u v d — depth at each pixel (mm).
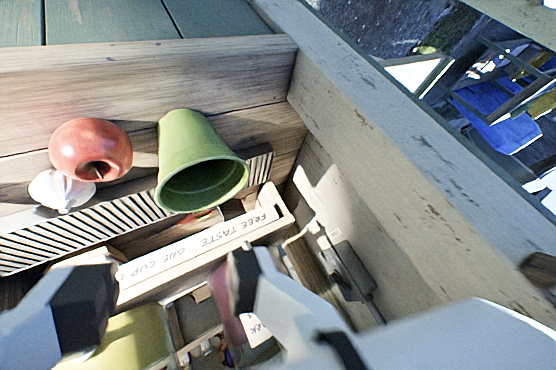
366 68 283
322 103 281
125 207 336
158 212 395
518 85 3583
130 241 493
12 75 173
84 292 53
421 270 229
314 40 300
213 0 339
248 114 340
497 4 520
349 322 594
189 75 243
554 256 156
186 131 241
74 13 248
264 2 341
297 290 64
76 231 326
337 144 282
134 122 257
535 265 153
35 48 187
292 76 321
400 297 387
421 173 195
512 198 197
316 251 644
